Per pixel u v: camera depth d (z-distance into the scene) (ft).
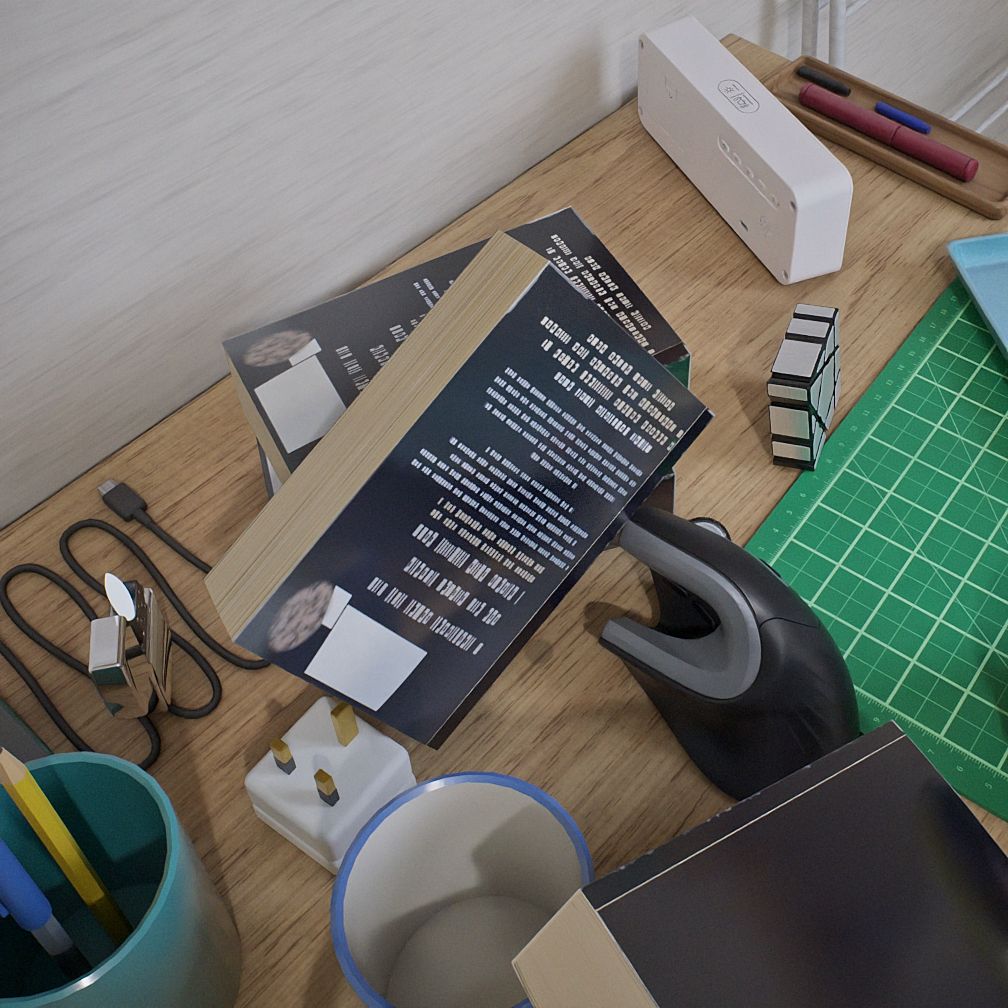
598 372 1.666
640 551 1.757
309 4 2.108
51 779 1.453
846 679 1.760
